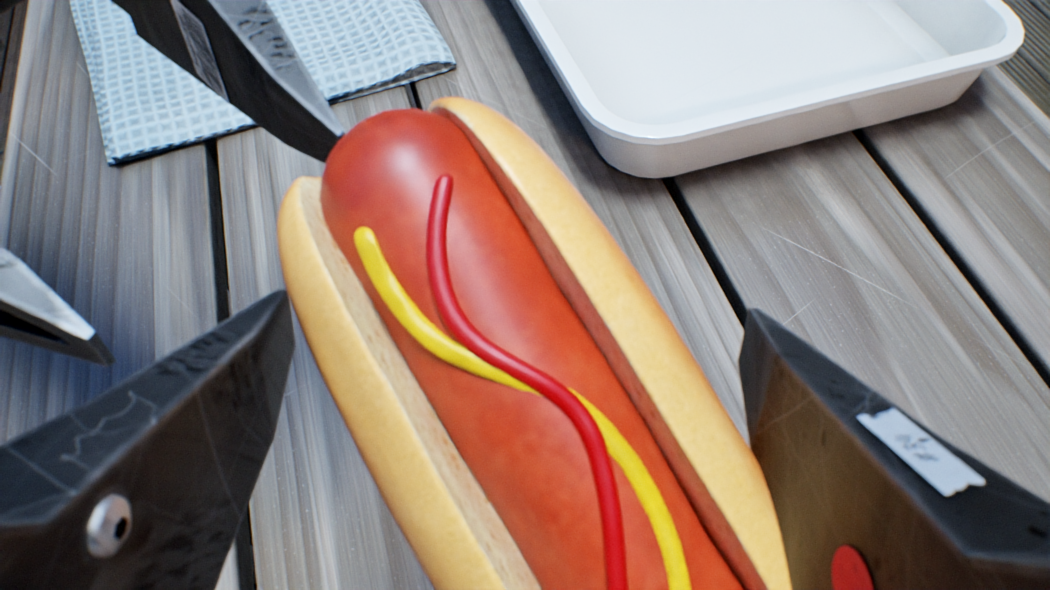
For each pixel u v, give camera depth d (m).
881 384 0.307
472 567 0.106
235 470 0.108
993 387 0.306
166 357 0.102
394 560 0.268
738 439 0.116
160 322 0.326
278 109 0.149
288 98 0.144
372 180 0.111
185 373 0.098
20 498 0.075
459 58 0.427
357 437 0.113
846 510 0.094
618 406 0.113
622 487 0.108
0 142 1.639
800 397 0.104
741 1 0.451
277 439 0.295
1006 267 0.341
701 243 0.361
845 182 0.371
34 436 0.084
